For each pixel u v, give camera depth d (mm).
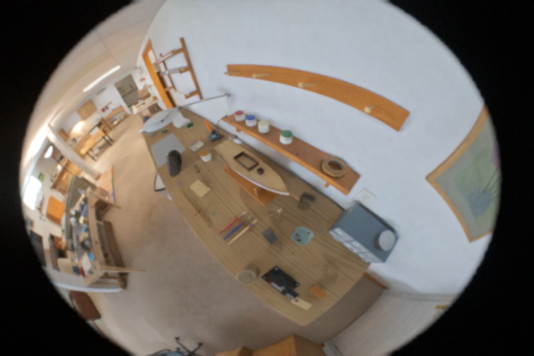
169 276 1144
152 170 2100
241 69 441
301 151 524
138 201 1756
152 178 1995
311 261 525
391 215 420
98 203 1485
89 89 1274
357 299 844
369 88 224
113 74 1804
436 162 180
